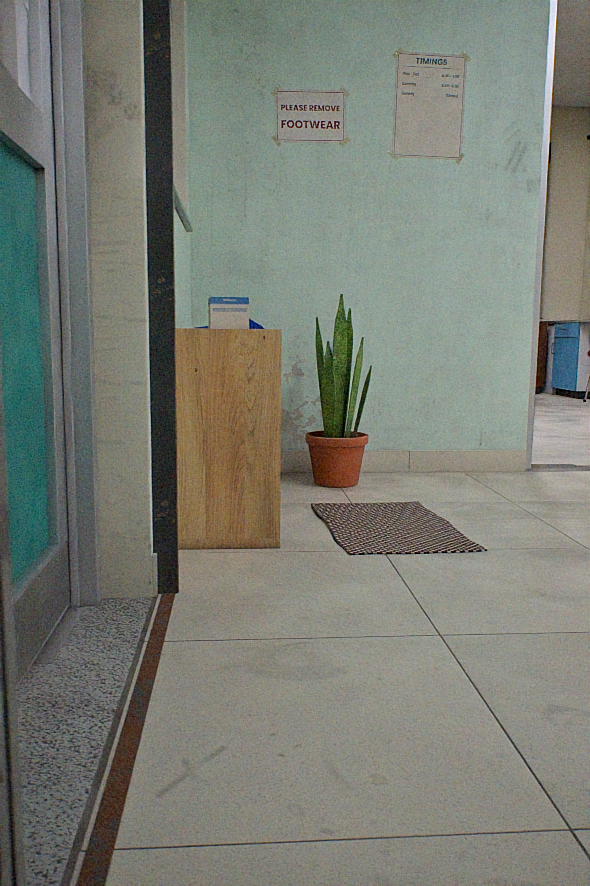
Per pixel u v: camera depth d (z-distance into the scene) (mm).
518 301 3239
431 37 3054
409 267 3182
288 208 3108
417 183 3134
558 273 8124
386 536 2231
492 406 3298
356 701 1231
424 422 3285
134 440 1653
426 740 1114
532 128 3138
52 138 1481
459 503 2698
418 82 3075
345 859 860
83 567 1635
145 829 908
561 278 8135
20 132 1263
